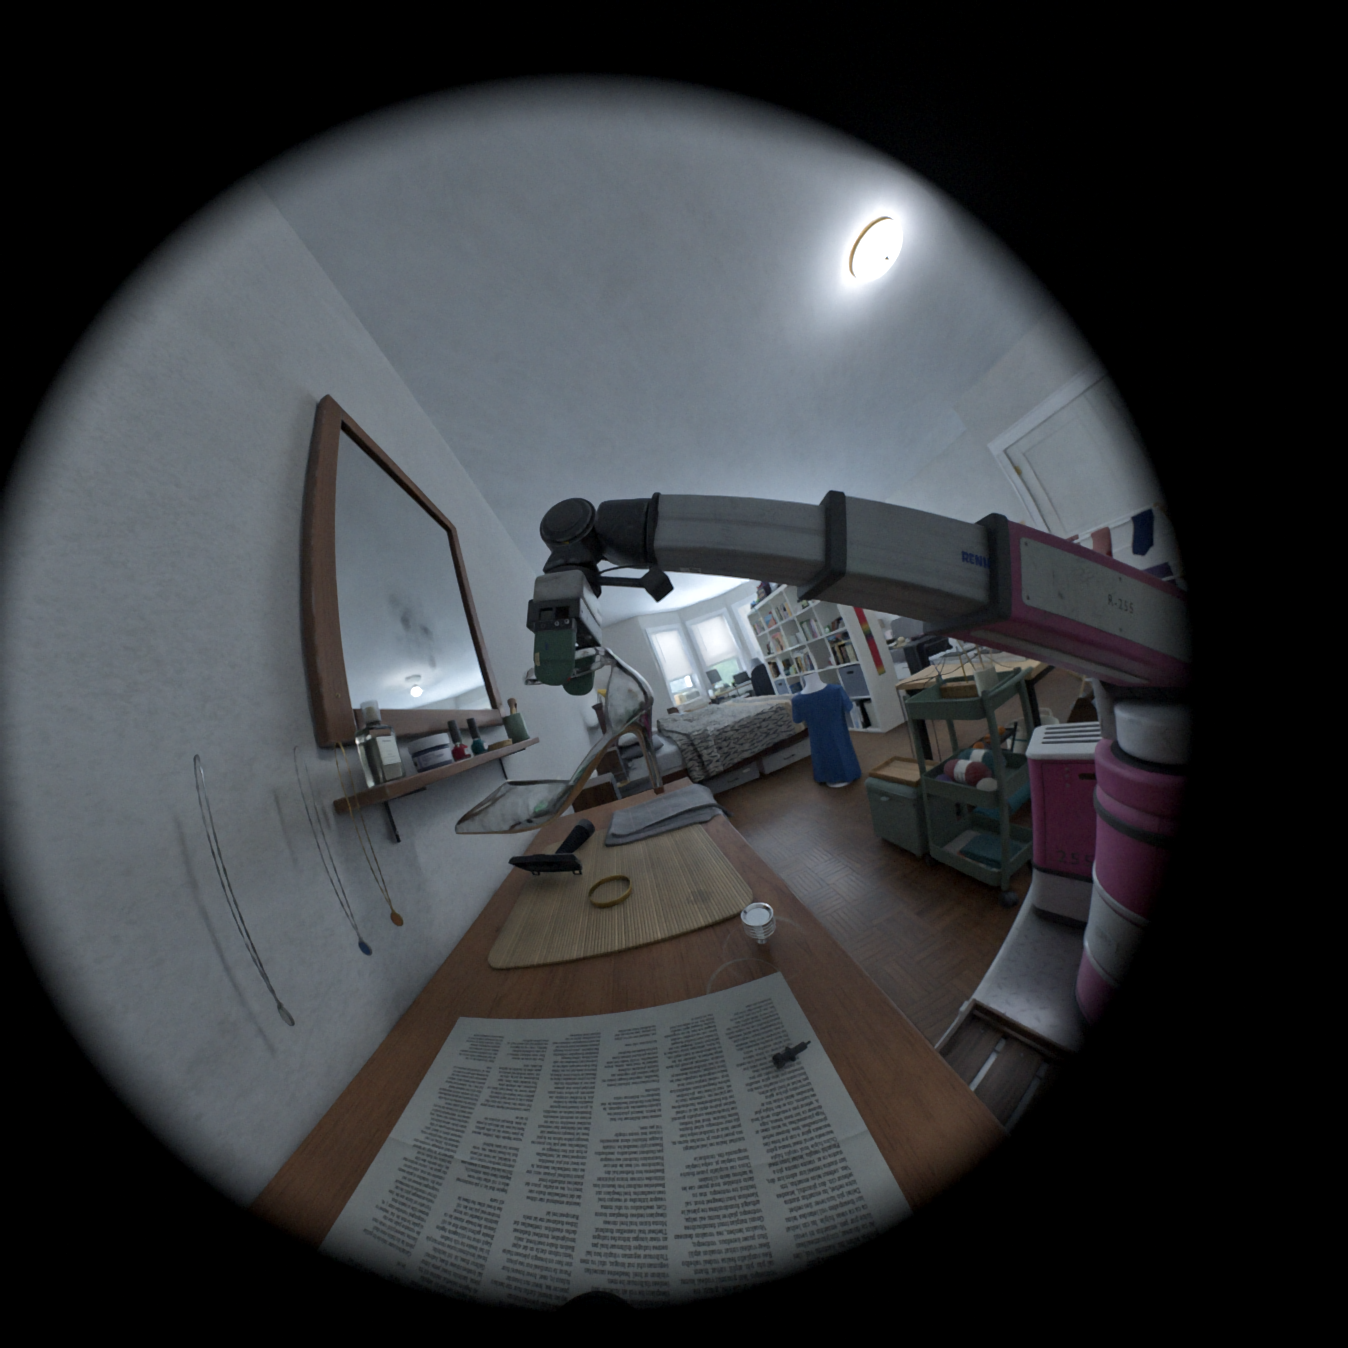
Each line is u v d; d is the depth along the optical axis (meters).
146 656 0.116
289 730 0.243
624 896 0.340
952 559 0.146
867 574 0.180
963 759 0.639
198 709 0.154
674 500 0.247
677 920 0.267
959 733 1.289
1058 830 0.208
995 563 0.124
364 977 0.202
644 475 1.819
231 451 0.192
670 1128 0.080
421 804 0.412
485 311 0.628
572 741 1.740
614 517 0.264
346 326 0.431
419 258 0.397
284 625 0.264
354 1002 0.178
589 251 0.495
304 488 0.315
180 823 0.117
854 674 2.176
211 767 0.154
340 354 0.410
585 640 0.320
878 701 1.985
